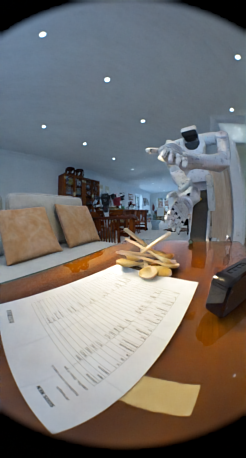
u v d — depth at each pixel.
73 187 4.124
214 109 1.413
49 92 1.067
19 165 2.705
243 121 1.332
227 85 0.756
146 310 0.156
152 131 2.522
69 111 1.646
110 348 0.093
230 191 1.811
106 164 4.618
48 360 0.063
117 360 0.077
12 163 2.501
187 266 0.309
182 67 0.736
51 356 0.069
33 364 0.051
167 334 0.107
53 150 2.983
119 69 0.889
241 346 0.057
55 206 1.070
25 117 1.409
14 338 0.073
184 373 0.055
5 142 1.856
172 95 1.342
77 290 0.210
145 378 0.058
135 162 4.539
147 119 2.082
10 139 1.841
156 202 11.972
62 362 0.065
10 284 0.196
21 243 0.655
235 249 0.373
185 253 0.416
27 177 2.992
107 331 0.118
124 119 2.090
